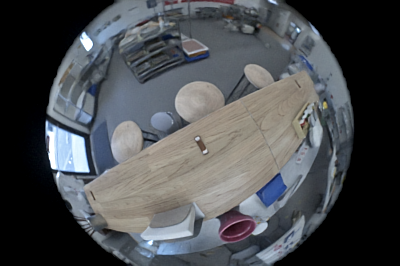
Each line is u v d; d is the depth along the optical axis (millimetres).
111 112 1450
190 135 268
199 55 1581
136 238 246
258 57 1822
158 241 262
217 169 246
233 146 260
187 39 1674
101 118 1427
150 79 1600
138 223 188
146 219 198
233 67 1662
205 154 248
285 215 896
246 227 236
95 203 179
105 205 190
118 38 1890
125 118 1410
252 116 282
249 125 274
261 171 240
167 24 927
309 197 890
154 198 222
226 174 242
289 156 246
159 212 210
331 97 704
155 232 110
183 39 1621
